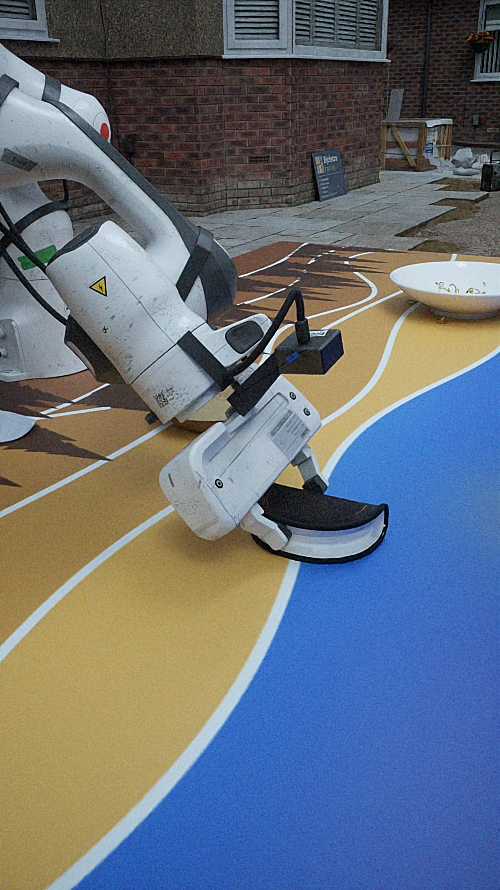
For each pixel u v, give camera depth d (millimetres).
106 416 1039
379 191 8930
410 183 9597
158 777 492
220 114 7307
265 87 7371
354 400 1076
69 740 521
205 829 456
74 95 1044
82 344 740
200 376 685
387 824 457
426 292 1376
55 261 687
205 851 443
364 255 1996
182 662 590
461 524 768
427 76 16146
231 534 758
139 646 608
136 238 6377
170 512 800
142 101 7236
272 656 594
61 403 1085
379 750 508
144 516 793
